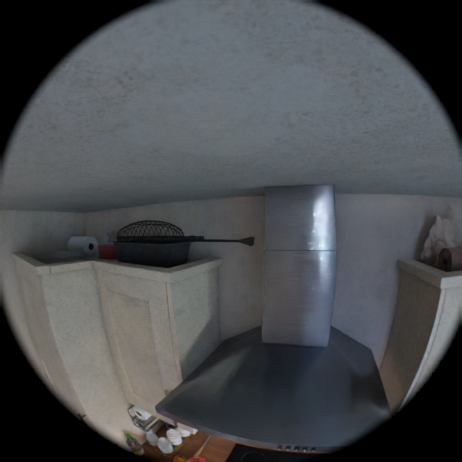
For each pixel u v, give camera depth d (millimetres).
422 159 267
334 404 373
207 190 706
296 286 603
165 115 207
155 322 632
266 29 89
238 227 877
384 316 661
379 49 82
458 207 521
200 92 168
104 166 359
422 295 437
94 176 418
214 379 526
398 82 110
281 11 71
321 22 74
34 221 893
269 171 468
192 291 709
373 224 687
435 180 373
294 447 292
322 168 422
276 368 534
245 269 869
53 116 146
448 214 490
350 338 690
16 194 429
